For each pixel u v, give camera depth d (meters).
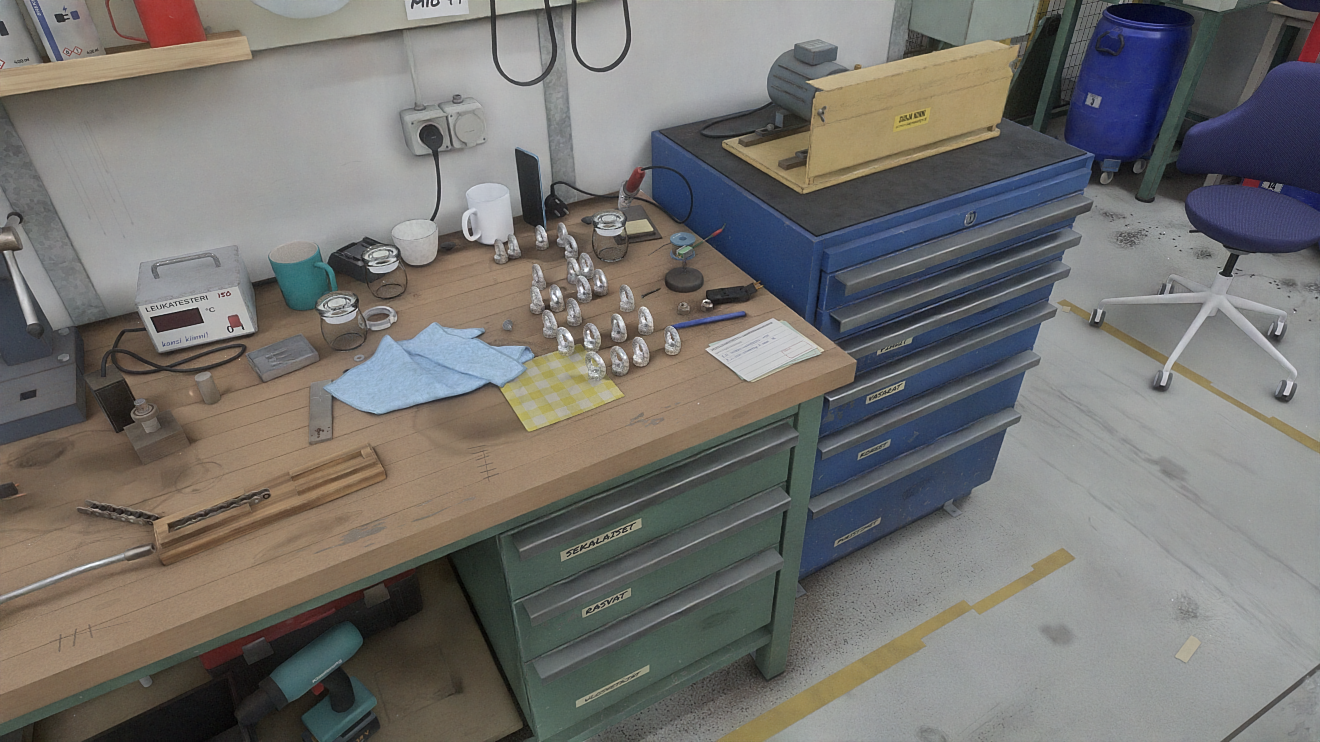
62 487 1.101
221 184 1.413
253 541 1.025
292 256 1.444
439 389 1.224
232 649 1.514
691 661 1.618
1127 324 2.929
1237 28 3.842
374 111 1.475
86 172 1.306
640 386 1.262
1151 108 3.577
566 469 1.121
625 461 1.160
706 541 1.362
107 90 1.264
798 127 1.693
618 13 1.605
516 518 1.159
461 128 1.502
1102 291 3.102
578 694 1.477
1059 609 1.983
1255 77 3.220
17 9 1.077
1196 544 2.138
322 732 1.444
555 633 1.346
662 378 1.278
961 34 1.861
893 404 1.740
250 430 1.189
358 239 1.585
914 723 1.758
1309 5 2.338
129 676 0.973
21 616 0.940
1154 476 2.333
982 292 1.659
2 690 0.868
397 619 1.722
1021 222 1.570
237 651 1.522
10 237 1.101
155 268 1.311
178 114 1.327
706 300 1.425
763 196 1.506
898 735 1.737
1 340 1.234
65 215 1.323
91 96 1.258
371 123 1.483
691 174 1.671
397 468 1.125
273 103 1.387
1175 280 2.972
